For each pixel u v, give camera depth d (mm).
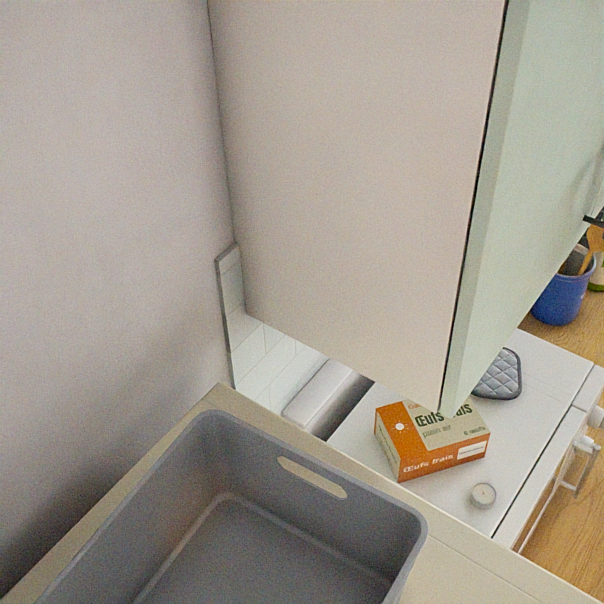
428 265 828
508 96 652
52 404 851
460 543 870
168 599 831
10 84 639
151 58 758
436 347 902
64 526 966
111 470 1002
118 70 729
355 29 701
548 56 685
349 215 855
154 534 821
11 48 625
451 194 751
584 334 1826
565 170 923
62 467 913
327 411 1397
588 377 1410
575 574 1423
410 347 931
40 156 695
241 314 1097
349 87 746
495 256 819
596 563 1437
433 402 970
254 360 1190
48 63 661
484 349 962
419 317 888
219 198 950
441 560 857
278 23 750
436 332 886
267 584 840
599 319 1857
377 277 890
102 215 793
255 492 886
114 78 729
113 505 914
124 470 1028
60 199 736
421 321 890
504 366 1410
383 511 768
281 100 810
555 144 833
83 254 793
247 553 865
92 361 877
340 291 946
